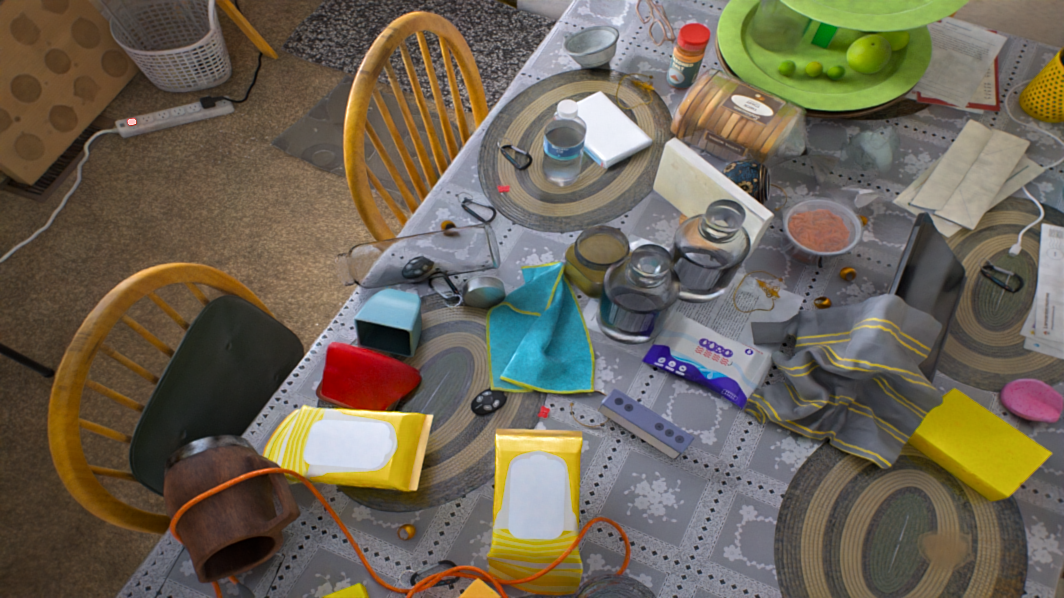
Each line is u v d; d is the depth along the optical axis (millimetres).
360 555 1246
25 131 2348
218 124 2526
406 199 1710
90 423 1235
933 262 1382
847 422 1351
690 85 1650
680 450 1283
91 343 1199
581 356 1399
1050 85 1578
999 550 1276
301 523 1271
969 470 1283
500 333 1411
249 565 1201
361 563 1247
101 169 2444
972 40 1723
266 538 1213
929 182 1560
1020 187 1565
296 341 1640
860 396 1359
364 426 1251
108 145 2482
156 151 2477
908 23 1411
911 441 1336
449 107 2570
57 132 2423
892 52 1659
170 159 2466
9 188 2403
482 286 1378
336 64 2626
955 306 1441
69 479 1213
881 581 1251
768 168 1481
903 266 1317
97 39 2462
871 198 1506
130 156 2467
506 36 2701
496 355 1393
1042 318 1444
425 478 1301
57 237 2342
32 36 2309
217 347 1425
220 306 1431
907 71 1625
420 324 1385
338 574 1240
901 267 1318
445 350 1398
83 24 2418
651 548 1265
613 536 1272
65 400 1175
